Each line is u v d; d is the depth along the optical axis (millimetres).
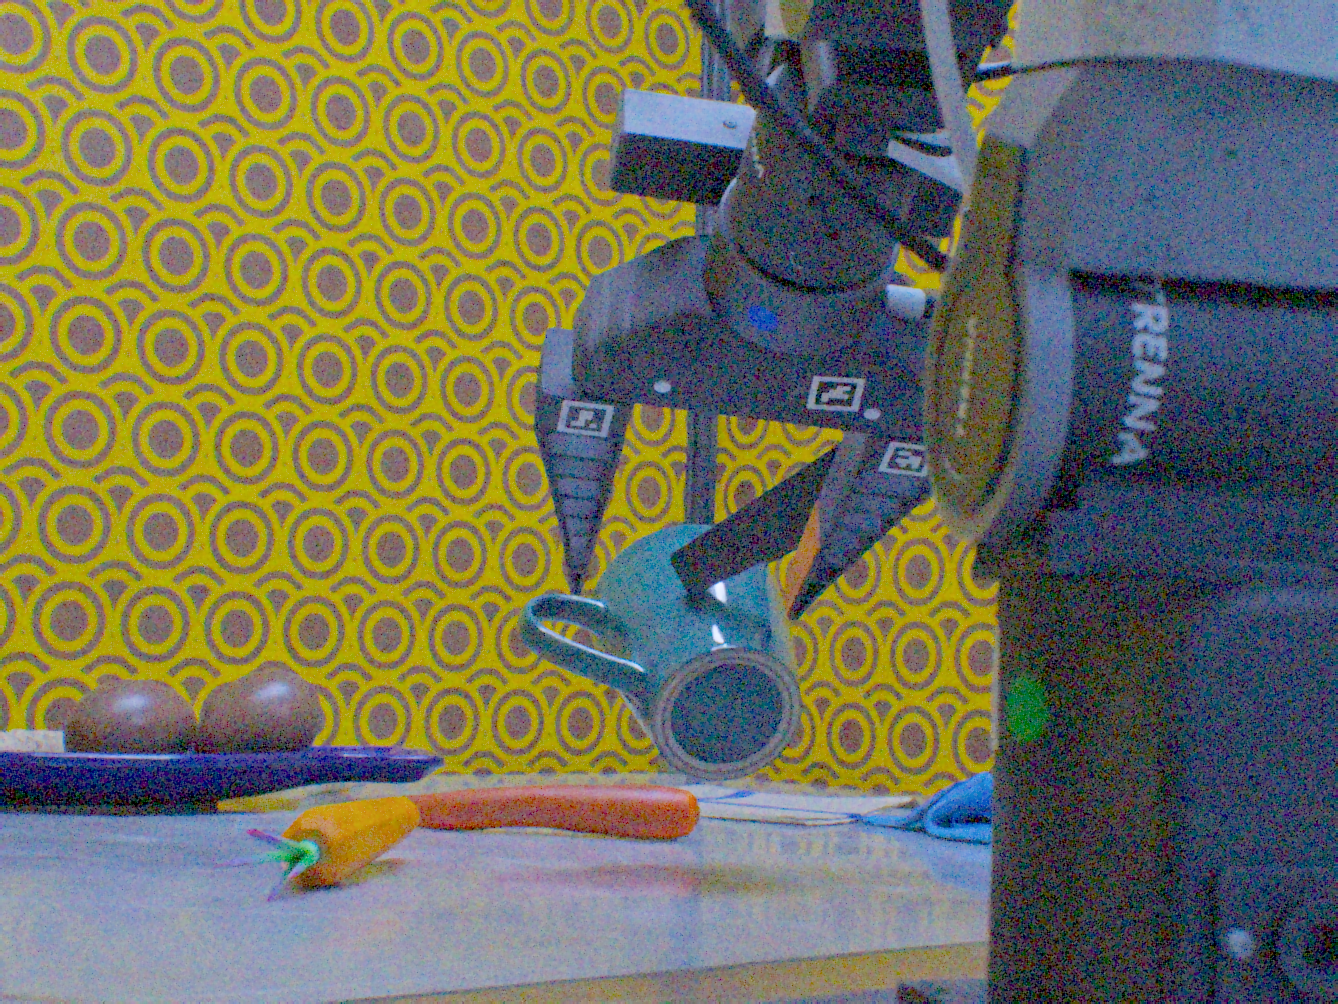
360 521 1575
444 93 1638
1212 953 351
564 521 823
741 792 1411
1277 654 358
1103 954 372
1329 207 388
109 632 1436
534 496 1686
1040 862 390
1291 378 389
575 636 1711
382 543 1587
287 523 1532
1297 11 368
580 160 1728
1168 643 358
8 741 1173
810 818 1242
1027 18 402
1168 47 366
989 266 397
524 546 1678
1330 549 397
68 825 1048
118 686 1173
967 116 412
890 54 629
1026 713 396
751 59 685
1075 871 384
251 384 1515
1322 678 359
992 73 650
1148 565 383
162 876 838
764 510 879
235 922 709
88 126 1436
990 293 396
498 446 1663
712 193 748
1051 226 383
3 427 1389
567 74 1722
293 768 1192
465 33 1653
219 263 1500
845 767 1661
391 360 1597
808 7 589
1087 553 388
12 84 1400
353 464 1572
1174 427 386
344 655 1562
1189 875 352
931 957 695
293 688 1219
